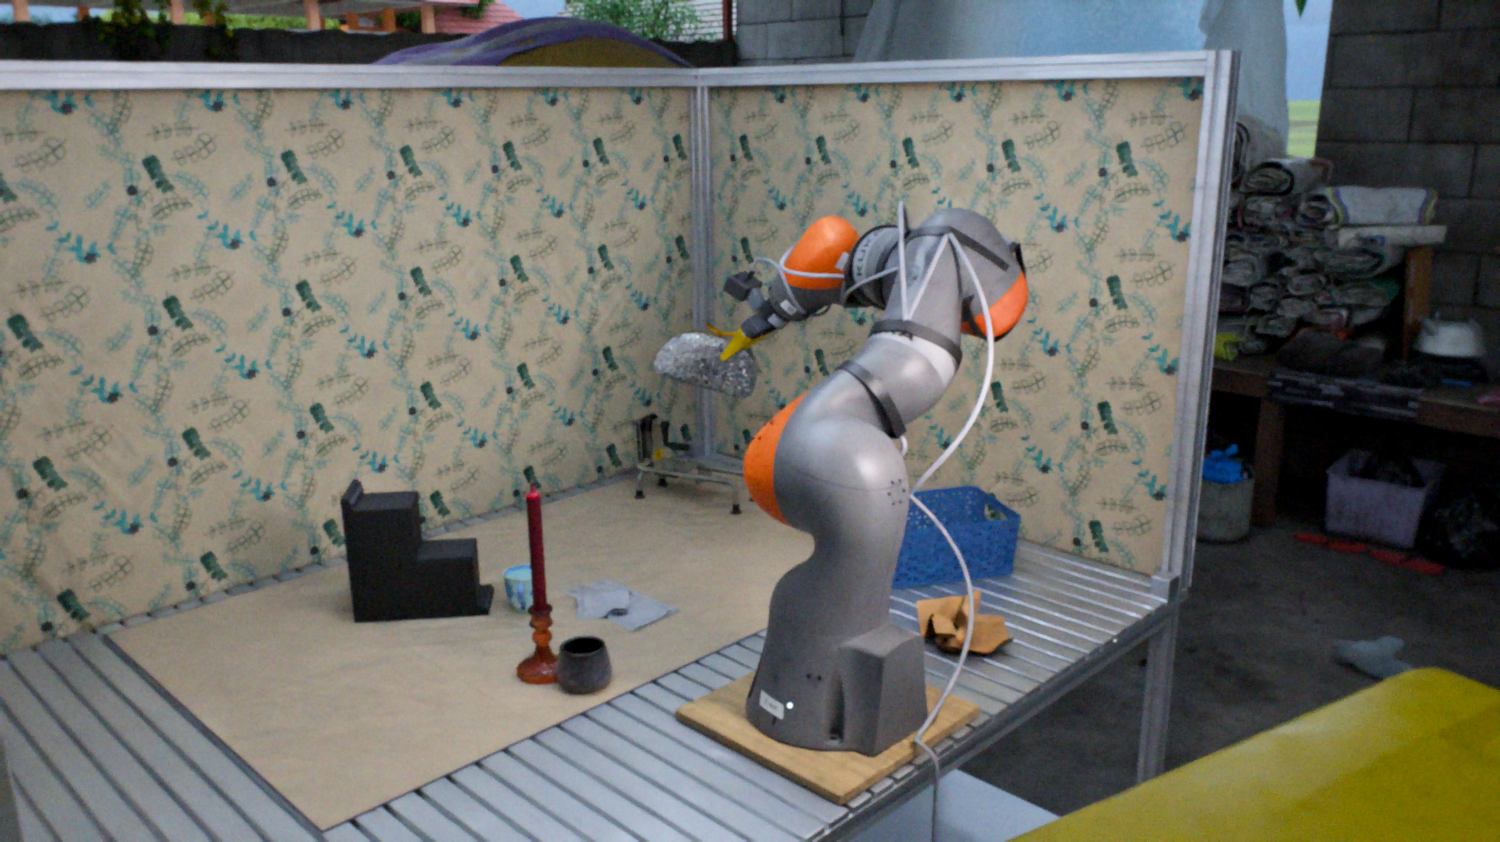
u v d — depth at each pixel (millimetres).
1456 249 4683
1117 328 2170
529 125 2497
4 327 1873
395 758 1634
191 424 2109
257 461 2208
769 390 2851
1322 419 5157
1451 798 689
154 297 2025
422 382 2427
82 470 1994
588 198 2642
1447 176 4655
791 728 1622
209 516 2163
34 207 1872
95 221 1938
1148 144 2059
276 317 2184
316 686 1838
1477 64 4510
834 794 1515
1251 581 4217
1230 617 3931
